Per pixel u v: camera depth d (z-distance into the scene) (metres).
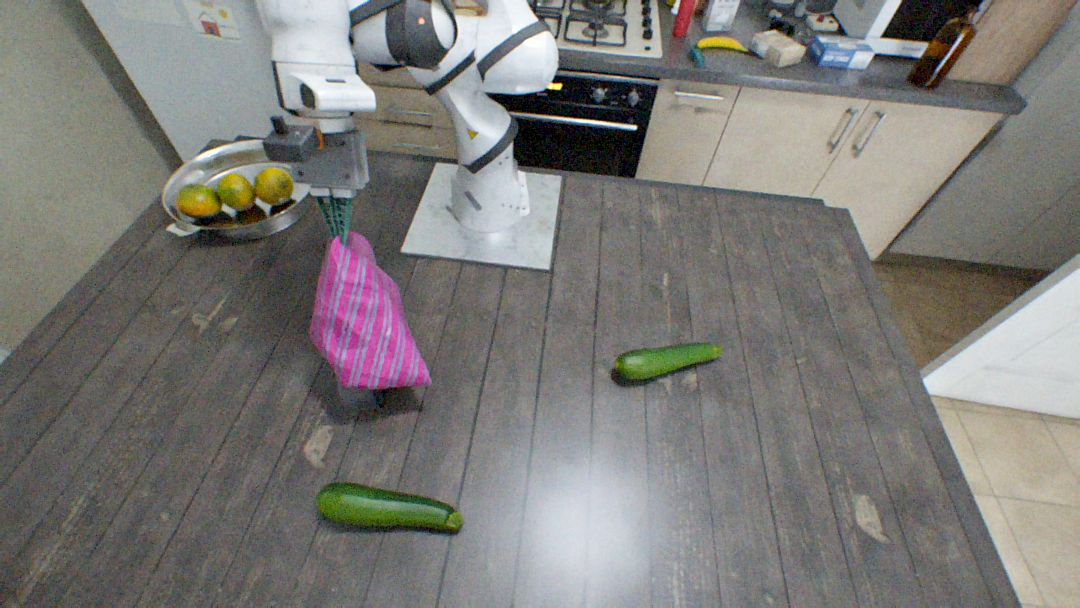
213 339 0.834
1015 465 1.729
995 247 2.121
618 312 0.912
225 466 0.702
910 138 1.698
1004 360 1.671
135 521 0.652
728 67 1.584
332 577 0.622
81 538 0.636
